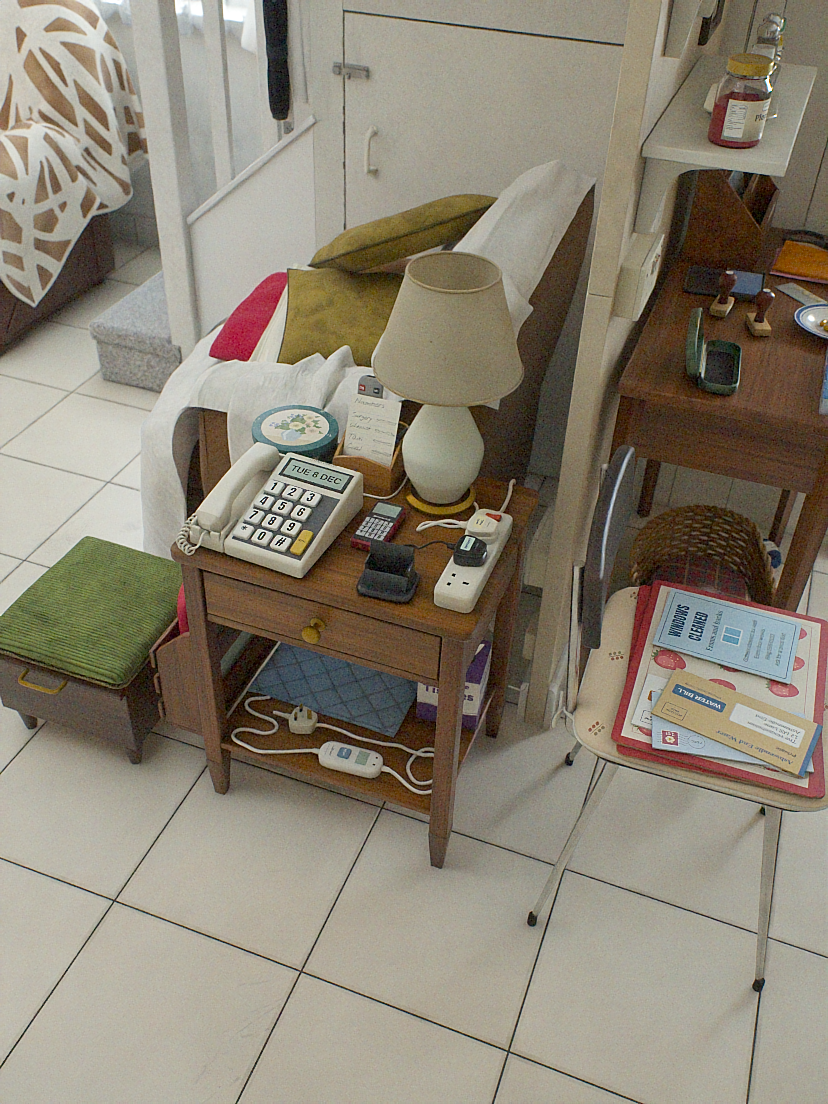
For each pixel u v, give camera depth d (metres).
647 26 1.359
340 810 2.004
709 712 1.555
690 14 1.417
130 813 1.985
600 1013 1.712
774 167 1.430
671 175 1.543
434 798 1.786
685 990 1.748
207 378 2.020
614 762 1.563
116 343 3.107
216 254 2.845
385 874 1.899
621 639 1.695
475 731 1.963
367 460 1.752
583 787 2.065
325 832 1.965
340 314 2.128
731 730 1.529
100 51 3.309
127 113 3.495
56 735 2.127
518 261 1.826
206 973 1.744
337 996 1.720
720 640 1.684
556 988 1.742
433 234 2.116
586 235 2.196
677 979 1.762
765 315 1.940
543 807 2.025
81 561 2.113
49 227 3.254
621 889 1.891
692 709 1.558
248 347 2.327
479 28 2.285
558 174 2.112
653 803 2.041
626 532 2.710
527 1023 1.695
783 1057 1.669
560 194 2.059
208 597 1.698
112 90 3.401
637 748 1.509
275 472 1.702
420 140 2.464
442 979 1.748
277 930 1.807
